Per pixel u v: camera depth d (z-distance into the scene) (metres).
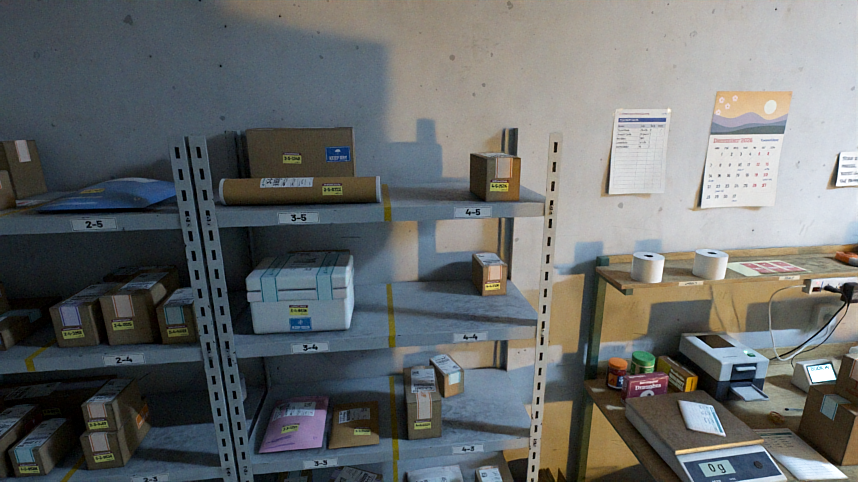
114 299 1.131
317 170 1.259
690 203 1.665
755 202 1.685
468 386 1.618
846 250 1.779
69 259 1.442
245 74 1.358
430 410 1.329
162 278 1.251
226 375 1.177
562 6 1.419
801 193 1.712
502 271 1.451
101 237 1.435
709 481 1.226
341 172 1.269
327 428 1.404
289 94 1.389
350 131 1.242
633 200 1.633
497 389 1.599
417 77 1.423
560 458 1.919
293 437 1.318
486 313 1.340
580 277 1.692
